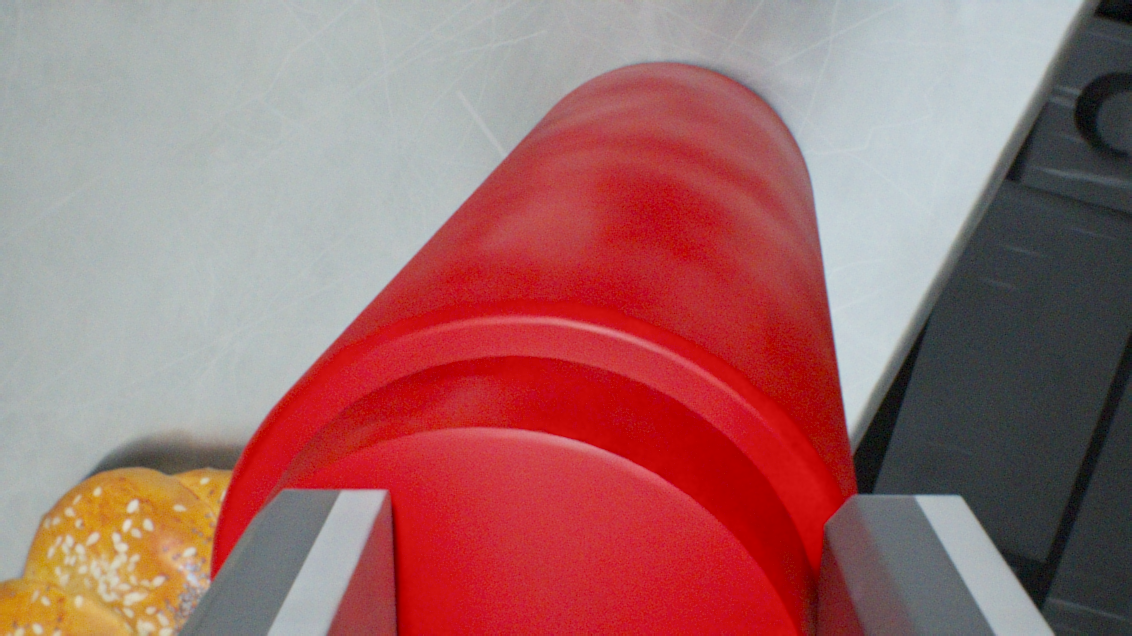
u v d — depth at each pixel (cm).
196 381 30.0
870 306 28.1
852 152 27.4
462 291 12.5
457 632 11.0
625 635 10.9
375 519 9.9
